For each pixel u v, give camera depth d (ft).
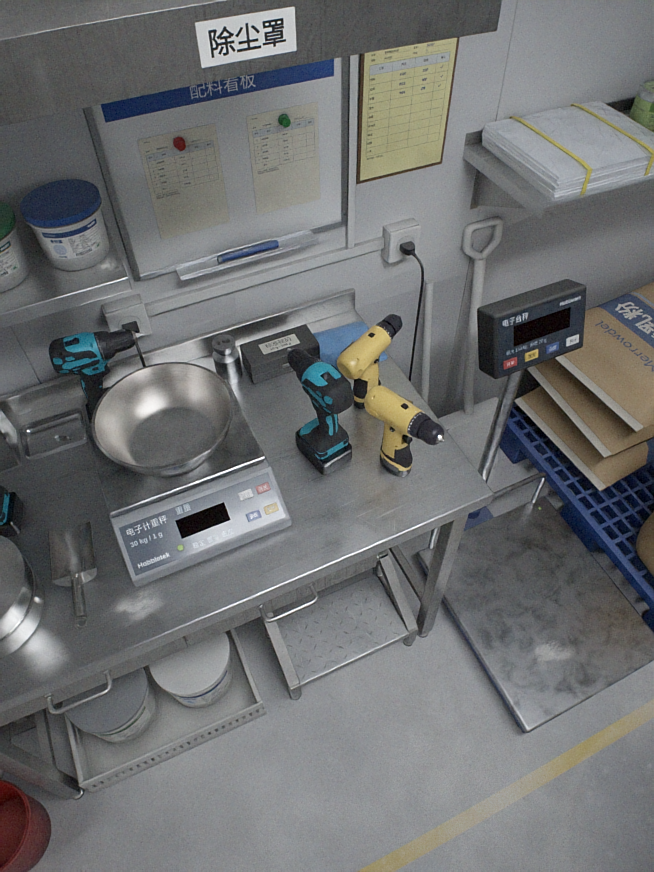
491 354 4.527
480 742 5.512
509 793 5.244
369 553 3.900
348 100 3.985
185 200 3.997
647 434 6.131
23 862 4.661
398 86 4.063
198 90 3.537
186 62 1.891
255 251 4.404
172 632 3.517
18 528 3.869
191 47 1.866
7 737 5.504
